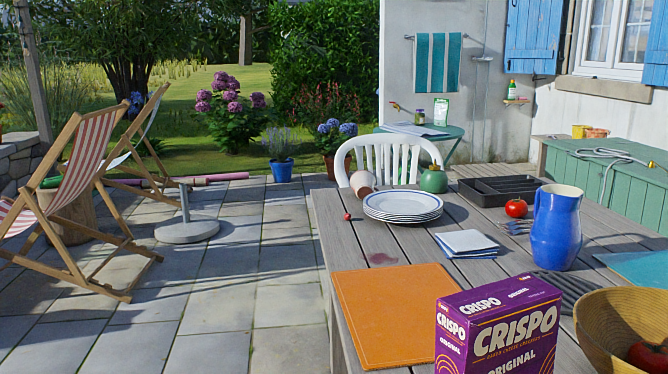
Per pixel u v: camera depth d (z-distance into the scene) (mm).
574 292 1034
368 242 1314
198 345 2104
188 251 3072
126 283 2670
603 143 3234
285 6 7379
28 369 1968
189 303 2450
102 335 2191
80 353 2065
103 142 2604
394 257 1219
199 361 1997
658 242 1277
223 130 5414
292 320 2280
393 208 1490
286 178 4536
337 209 1580
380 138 2584
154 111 3788
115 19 7747
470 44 4712
